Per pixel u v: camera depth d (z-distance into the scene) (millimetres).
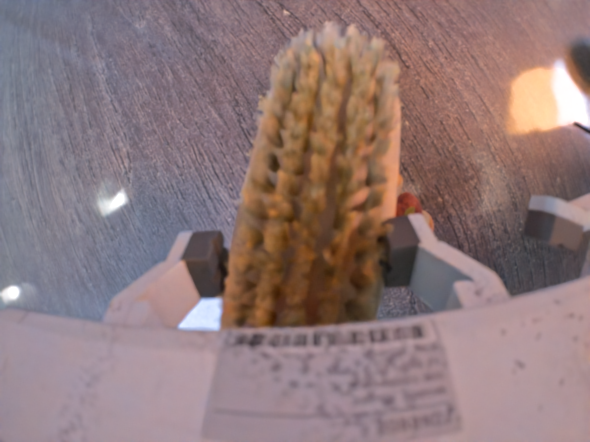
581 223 65
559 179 195
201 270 87
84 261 253
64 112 242
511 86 193
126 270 247
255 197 93
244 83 219
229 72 220
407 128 209
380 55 95
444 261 72
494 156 202
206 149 228
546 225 70
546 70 185
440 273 75
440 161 209
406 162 212
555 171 195
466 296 60
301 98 94
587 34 167
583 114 183
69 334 51
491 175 204
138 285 75
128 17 224
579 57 175
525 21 181
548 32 178
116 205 242
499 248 208
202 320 242
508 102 195
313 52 95
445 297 76
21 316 55
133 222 241
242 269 89
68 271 258
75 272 256
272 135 96
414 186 213
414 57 202
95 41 231
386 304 223
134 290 73
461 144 205
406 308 222
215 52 219
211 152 227
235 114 222
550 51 181
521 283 208
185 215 235
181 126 228
